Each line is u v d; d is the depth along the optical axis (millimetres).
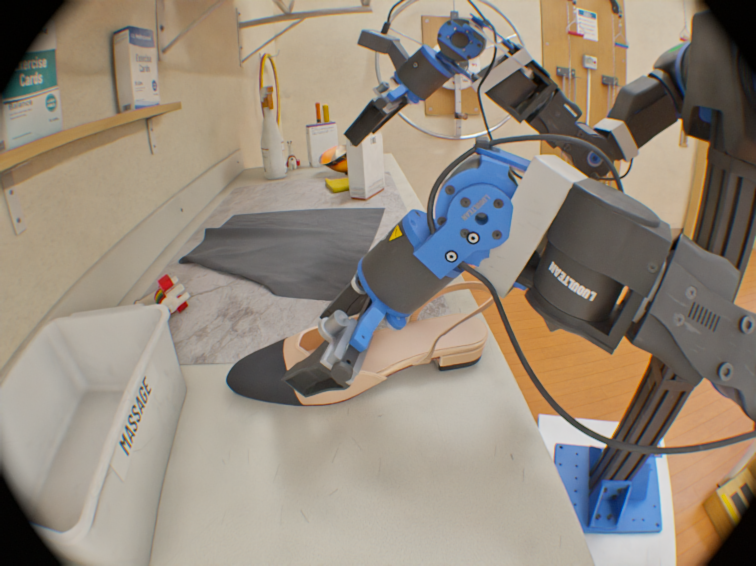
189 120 786
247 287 498
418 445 275
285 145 2085
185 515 212
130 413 203
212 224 737
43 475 204
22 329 276
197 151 849
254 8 1287
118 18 406
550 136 201
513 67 368
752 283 1920
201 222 761
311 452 272
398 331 362
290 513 224
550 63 1905
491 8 1737
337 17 1726
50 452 227
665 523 443
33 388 232
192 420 296
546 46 1846
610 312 196
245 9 1160
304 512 225
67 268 374
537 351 1610
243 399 322
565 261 189
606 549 442
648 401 408
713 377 125
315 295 469
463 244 223
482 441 273
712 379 125
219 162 992
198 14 742
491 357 358
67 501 192
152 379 248
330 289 478
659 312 144
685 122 299
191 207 780
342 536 209
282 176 1027
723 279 128
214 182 930
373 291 262
